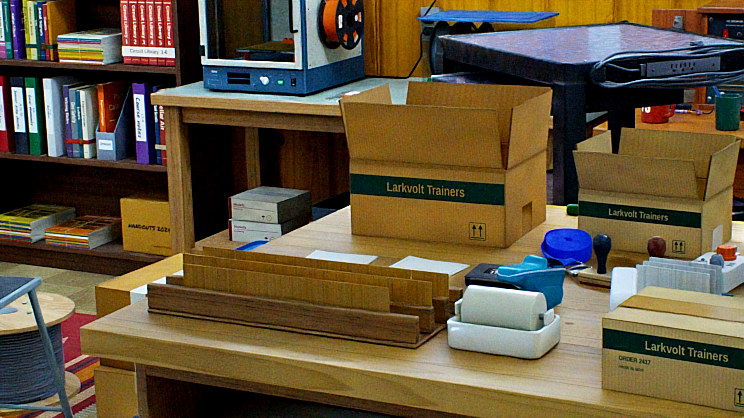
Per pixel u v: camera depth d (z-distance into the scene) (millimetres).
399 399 1768
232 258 2096
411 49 5167
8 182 5948
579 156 2260
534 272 1933
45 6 5511
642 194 2251
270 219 5101
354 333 1888
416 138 2328
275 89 4839
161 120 5373
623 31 3813
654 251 2064
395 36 5185
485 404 1715
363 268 1999
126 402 3738
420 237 2376
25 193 6045
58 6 5548
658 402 1652
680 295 1755
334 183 5430
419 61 5163
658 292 1769
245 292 1987
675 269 1943
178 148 4989
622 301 1804
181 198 5027
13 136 5741
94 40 5394
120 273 5584
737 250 2274
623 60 3251
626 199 2265
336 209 4871
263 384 1917
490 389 1708
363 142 2374
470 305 1837
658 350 1650
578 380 1727
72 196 5958
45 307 4327
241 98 4803
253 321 1957
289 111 4722
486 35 3815
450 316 1961
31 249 5763
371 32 5225
